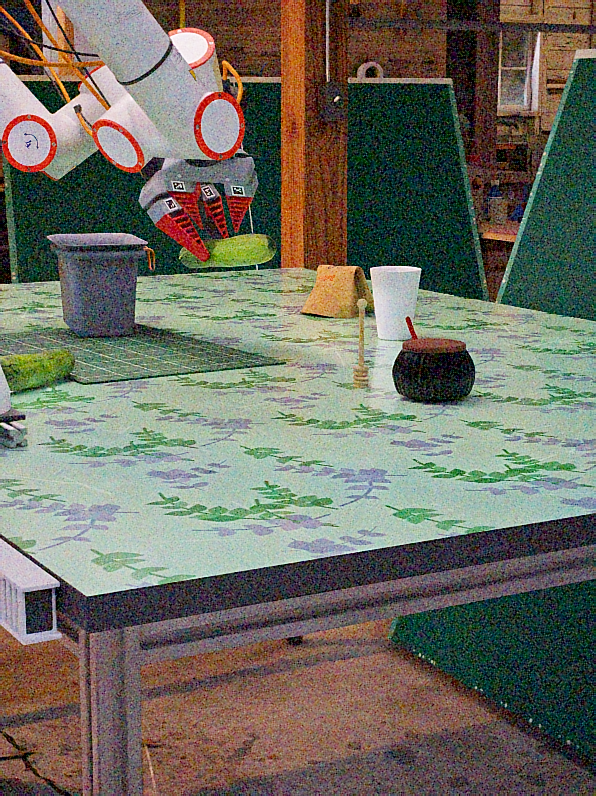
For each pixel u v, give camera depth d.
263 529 1.262
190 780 2.739
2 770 2.778
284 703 3.093
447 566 1.246
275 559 1.178
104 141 1.885
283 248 4.383
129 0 1.686
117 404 1.790
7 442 1.561
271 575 1.163
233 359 2.093
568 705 2.863
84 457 1.519
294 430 1.648
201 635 1.158
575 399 1.827
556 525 1.296
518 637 3.033
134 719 1.136
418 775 2.761
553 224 3.286
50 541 1.226
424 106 5.135
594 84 3.292
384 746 2.886
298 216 4.284
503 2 12.616
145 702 3.097
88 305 2.267
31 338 2.278
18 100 2.127
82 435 1.621
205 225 2.159
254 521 1.286
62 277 2.386
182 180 2.077
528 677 2.977
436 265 4.963
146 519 1.292
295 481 1.424
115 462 1.498
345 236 4.330
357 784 2.724
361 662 3.322
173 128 1.784
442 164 5.084
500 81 12.735
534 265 3.305
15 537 1.237
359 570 1.203
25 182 4.710
